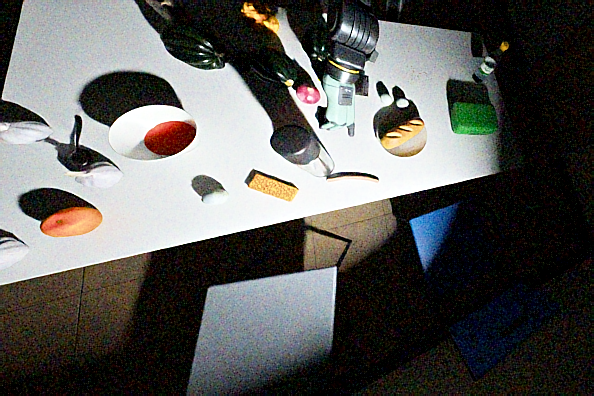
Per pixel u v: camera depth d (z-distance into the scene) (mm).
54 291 788
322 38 596
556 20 1783
